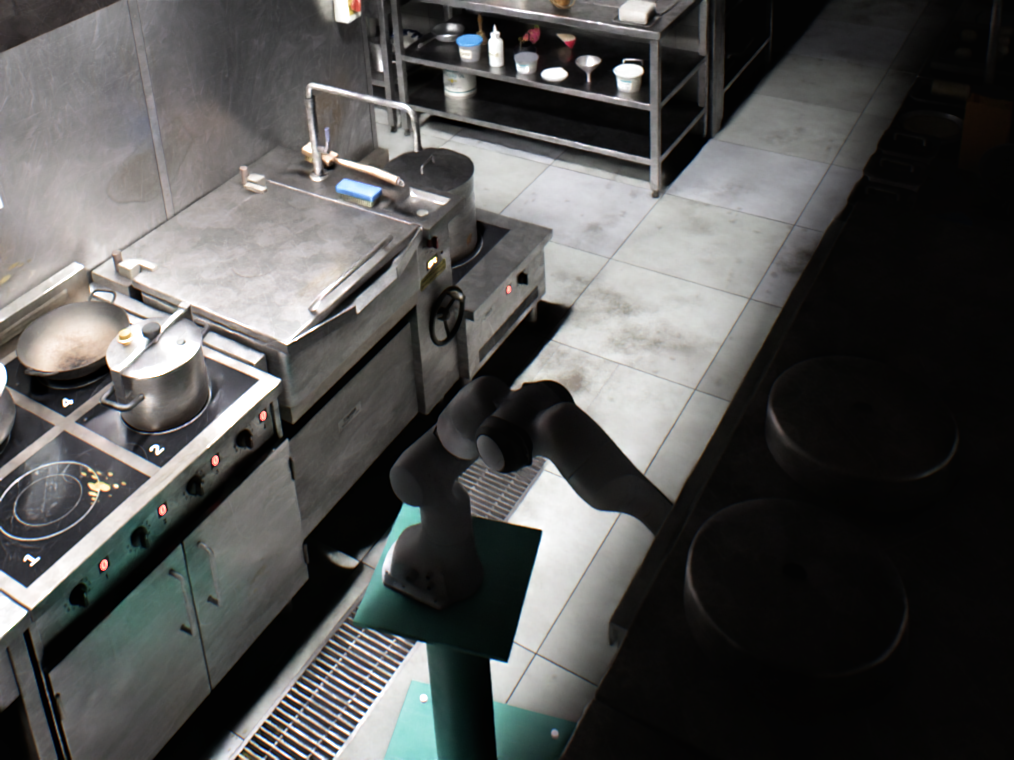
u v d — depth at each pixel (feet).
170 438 8.798
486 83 19.535
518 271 12.907
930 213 10.906
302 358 9.744
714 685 4.088
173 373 8.733
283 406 9.868
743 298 14.309
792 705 3.974
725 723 3.950
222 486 9.915
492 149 18.599
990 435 5.121
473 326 12.424
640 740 3.917
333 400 10.687
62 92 10.291
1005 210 10.486
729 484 4.971
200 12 11.659
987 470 4.930
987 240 6.543
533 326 14.039
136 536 8.276
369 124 14.577
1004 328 5.804
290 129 13.201
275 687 9.717
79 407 9.226
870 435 4.907
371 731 9.272
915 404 5.062
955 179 11.450
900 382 5.203
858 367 5.322
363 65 14.275
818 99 19.355
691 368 13.142
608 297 14.555
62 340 10.011
